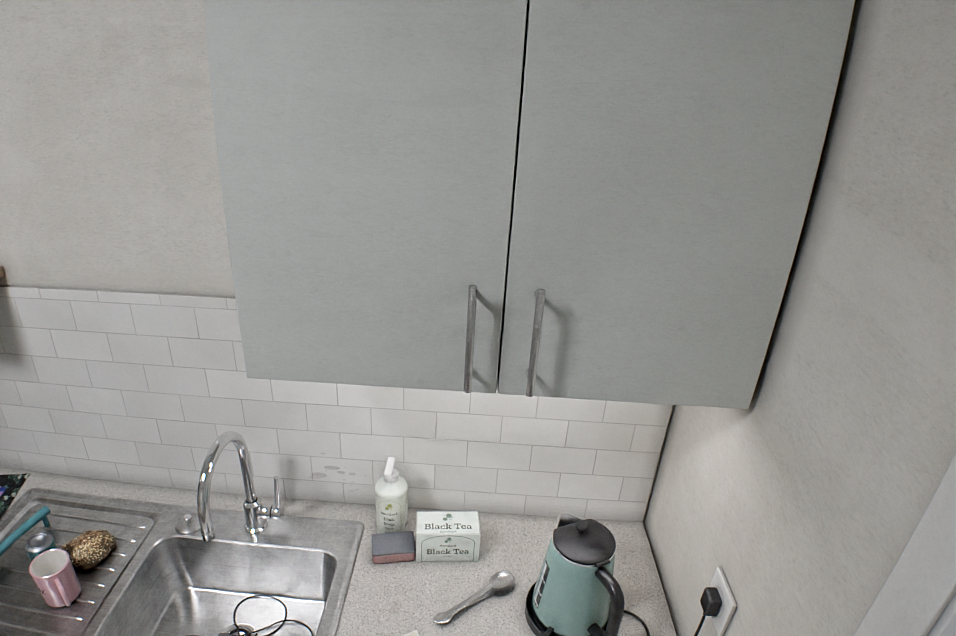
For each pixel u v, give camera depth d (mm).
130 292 1189
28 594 1095
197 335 1224
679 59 667
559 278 799
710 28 649
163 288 1187
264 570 1306
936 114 514
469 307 778
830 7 627
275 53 685
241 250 802
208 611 1283
